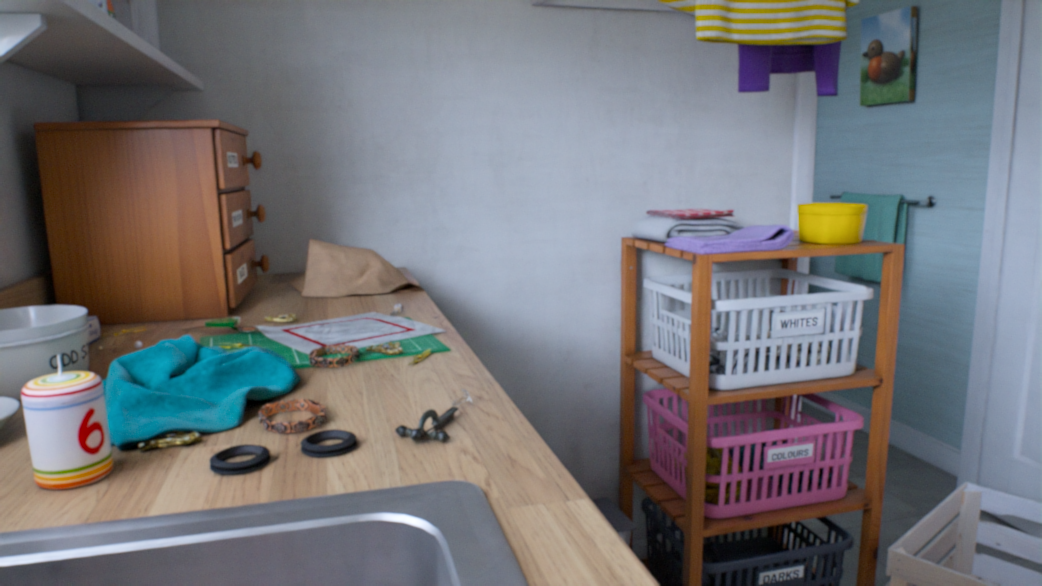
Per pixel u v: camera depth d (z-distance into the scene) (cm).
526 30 167.0
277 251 161.2
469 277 173.6
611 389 188.5
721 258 142.9
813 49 153.5
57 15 74.4
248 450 58.1
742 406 199.9
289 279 152.8
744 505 158.4
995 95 218.9
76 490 52.0
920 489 245.5
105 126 104.9
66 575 43.0
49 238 106.1
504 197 172.4
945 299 256.9
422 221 168.4
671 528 193.8
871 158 288.4
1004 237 219.2
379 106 161.5
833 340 156.8
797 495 161.7
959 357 252.3
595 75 173.0
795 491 161.2
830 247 150.4
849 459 163.5
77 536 44.8
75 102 131.8
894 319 156.5
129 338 100.5
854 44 293.0
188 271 111.3
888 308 155.7
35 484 53.0
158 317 111.5
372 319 108.6
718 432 191.9
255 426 64.9
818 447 159.9
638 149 179.1
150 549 44.1
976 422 232.2
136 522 46.3
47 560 42.6
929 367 266.0
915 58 261.2
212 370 71.8
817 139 320.0
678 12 175.7
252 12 151.5
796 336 153.6
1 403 65.6
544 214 175.7
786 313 151.0
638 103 177.0
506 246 174.6
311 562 46.8
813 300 152.0
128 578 43.9
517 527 45.9
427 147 165.8
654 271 185.9
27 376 72.8
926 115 259.6
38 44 90.2
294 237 161.6
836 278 313.9
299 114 157.5
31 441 51.5
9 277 100.5
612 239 181.4
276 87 155.3
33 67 108.9
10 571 42.1
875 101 279.4
